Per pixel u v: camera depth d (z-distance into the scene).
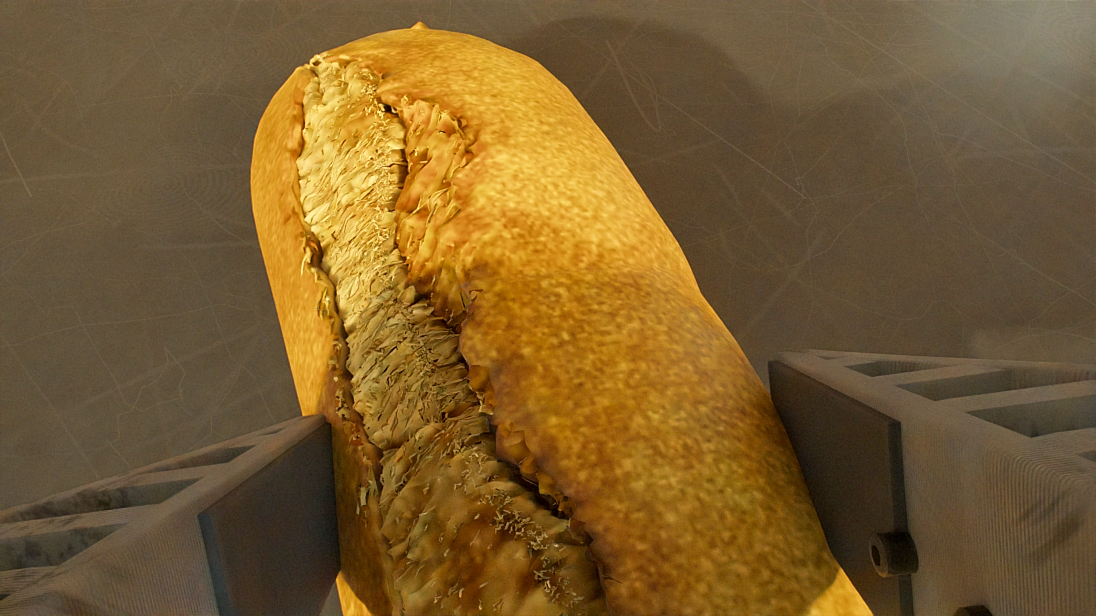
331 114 0.121
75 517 0.062
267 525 0.073
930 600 0.060
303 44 0.203
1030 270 0.145
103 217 0.175
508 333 0.089
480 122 0.111
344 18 0.208
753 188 0.162
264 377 0.147
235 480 0.070
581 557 0.078
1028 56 0.176
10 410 0.149
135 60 0.206
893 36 0.183
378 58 0.126
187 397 0.147
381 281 0.101
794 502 0.083
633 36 0.192
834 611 0.076
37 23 0.220
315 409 0.100
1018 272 0.145
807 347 0.140
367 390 0.094
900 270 0.147
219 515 0.064
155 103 0.196
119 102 0.197
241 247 0.166
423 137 0.112
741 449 0.084
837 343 0.140
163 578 0.056
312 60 0.137
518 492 0.082
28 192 0.182
